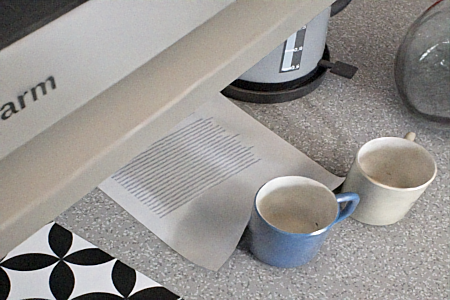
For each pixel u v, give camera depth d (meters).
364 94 0.871
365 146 0.698
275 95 0.829
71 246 0.686
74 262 0.675
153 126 0.268
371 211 0.711
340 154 0.803
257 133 0.811
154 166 0.764
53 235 0.692
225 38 0.296
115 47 0.235
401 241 0.733
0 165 0.241
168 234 0.709
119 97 0.268
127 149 0.262
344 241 0.726
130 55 0.247
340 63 0.844
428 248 0.731
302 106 0.847
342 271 0.702
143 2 0.232
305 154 0.798
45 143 0.250
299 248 0.646
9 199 0.233
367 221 0.731
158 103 0.268
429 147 0.824
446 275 0.712
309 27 0.766
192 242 0.706
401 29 0.959
